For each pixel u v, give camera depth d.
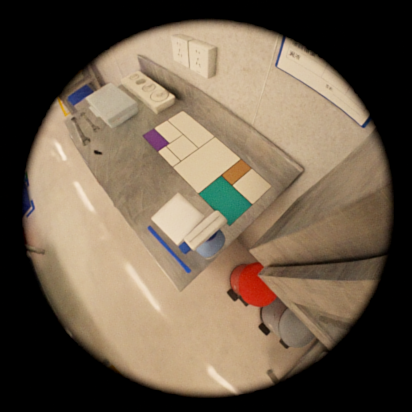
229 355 1.070
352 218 0.142
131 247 1.333
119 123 0.625
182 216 0.488
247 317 1.165
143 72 0.730
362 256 0.156
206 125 0.621
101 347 1.052
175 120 0.628
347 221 0.149
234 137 0.565
